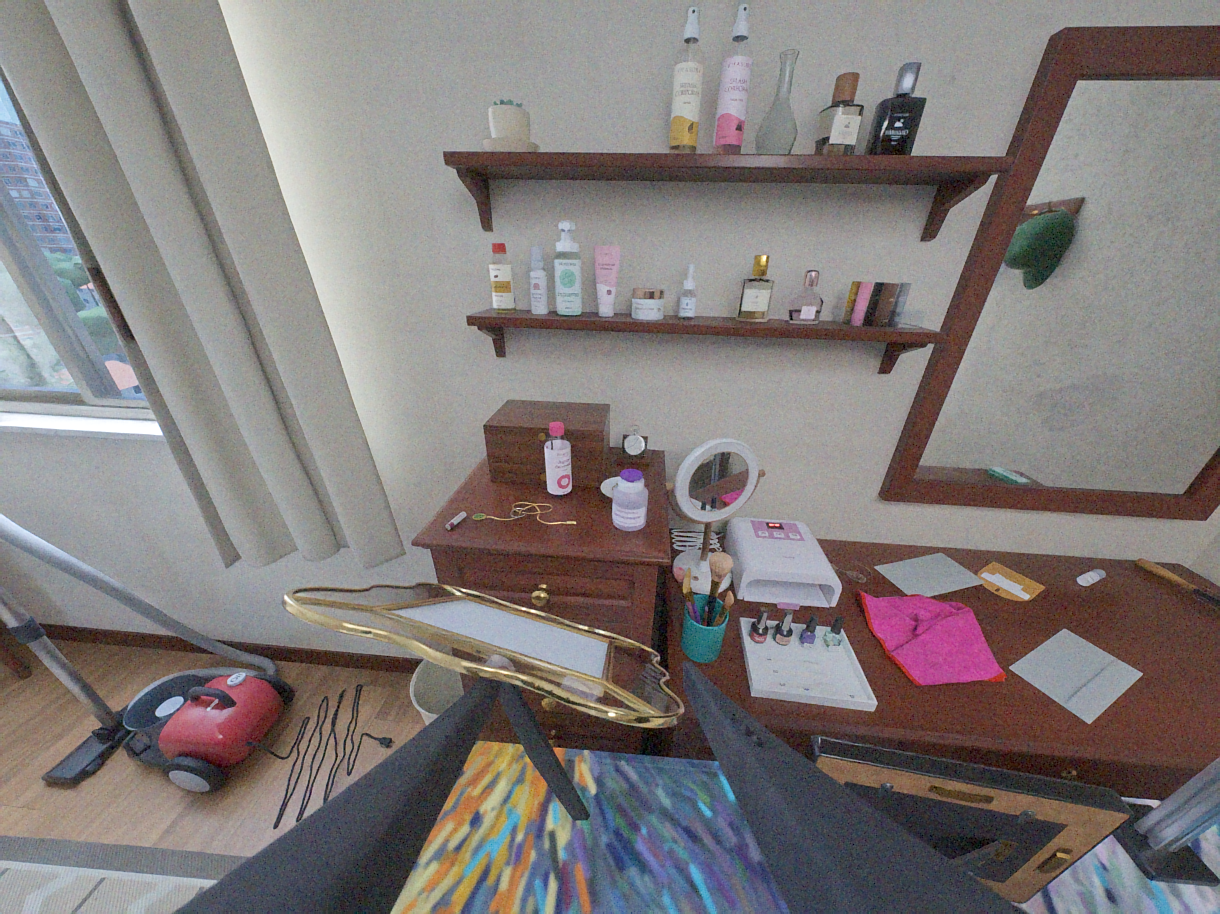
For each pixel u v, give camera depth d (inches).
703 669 28.49
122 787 45.96
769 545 35.44
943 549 41.24
